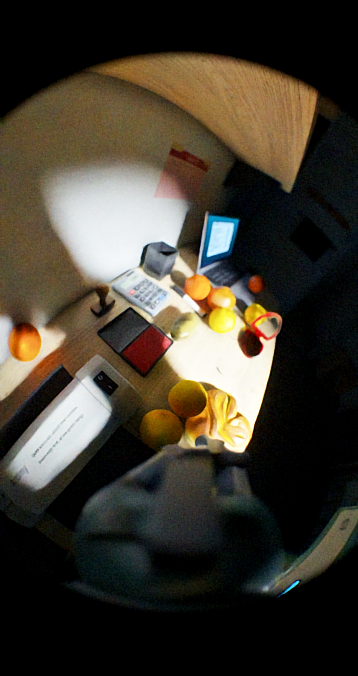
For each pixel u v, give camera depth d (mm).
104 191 195
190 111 99
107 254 337
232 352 437
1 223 82
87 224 226
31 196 96
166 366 348
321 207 863
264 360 470
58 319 305
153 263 442
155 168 225
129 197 251
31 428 133
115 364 309
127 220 304
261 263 1722
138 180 227
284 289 1732
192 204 454
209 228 454
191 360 378
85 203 186
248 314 498
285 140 83
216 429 261
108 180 180
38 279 208
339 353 1542
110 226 278
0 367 190
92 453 164
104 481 158
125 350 319
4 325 177
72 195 153
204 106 71
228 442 258
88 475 154
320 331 1967
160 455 76
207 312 485
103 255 328
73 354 284
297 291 1633
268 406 1263
